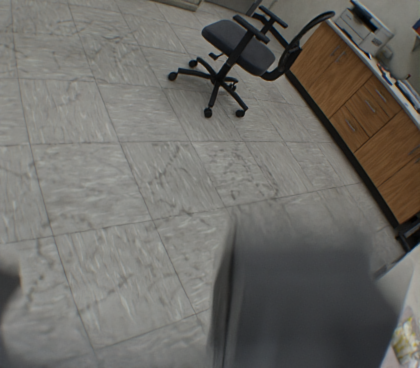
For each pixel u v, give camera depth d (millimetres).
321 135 3082
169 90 2212
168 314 1313
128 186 1582
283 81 3369
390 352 720
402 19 2962
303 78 3299
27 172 1330
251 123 2515
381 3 3095
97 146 1619
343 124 3041
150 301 1306
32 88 1597
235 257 54
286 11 3994
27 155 1374
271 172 2276
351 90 2942
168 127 1984
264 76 2234
